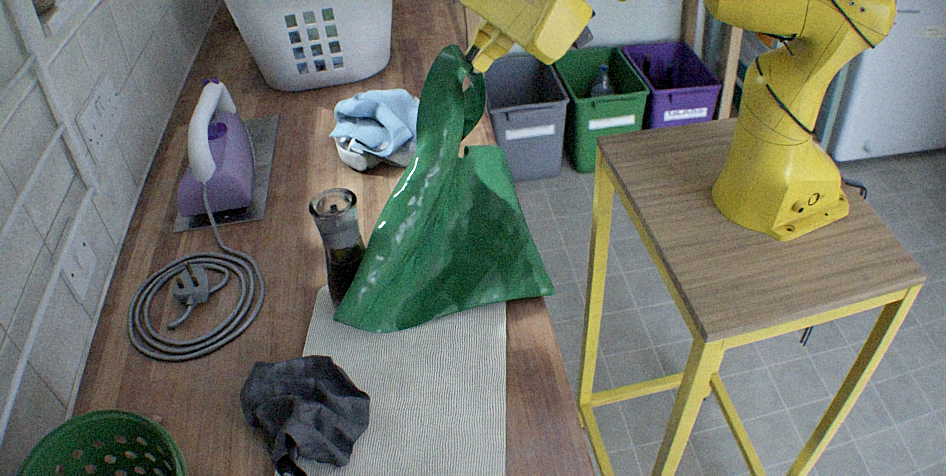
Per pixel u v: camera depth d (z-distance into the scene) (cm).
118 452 61.7
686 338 187.0
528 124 227.8
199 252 92.5
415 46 136.3
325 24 115.3
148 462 62.6
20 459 60.1
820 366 173.7
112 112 96.6
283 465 63.8
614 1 245.2
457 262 87.3
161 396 74.4
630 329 191.5
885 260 83.5
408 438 68.4
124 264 92.7
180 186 93.8
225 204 96.9
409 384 73.7
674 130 109.9
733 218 91.8
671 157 104.4
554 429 68.4
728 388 172.5
